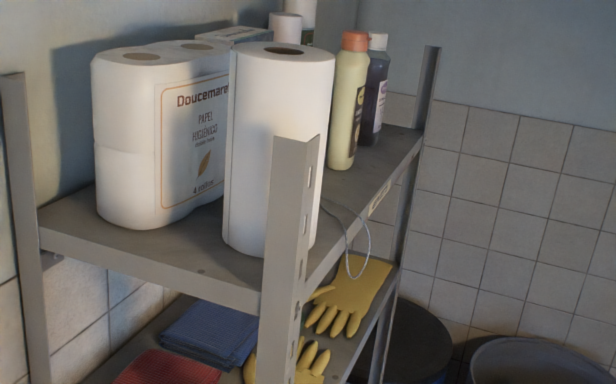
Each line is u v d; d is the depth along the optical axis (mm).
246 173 652
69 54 749
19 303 760
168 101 673
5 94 650
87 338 912
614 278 1844
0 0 637
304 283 635
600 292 1874
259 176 647
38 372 792
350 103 924
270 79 605
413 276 2088
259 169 644
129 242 689
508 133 1812
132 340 1014
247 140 638
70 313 860
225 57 751
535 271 1926
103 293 925
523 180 1843
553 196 1827
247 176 652
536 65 1725
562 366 1951
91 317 910
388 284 1264
